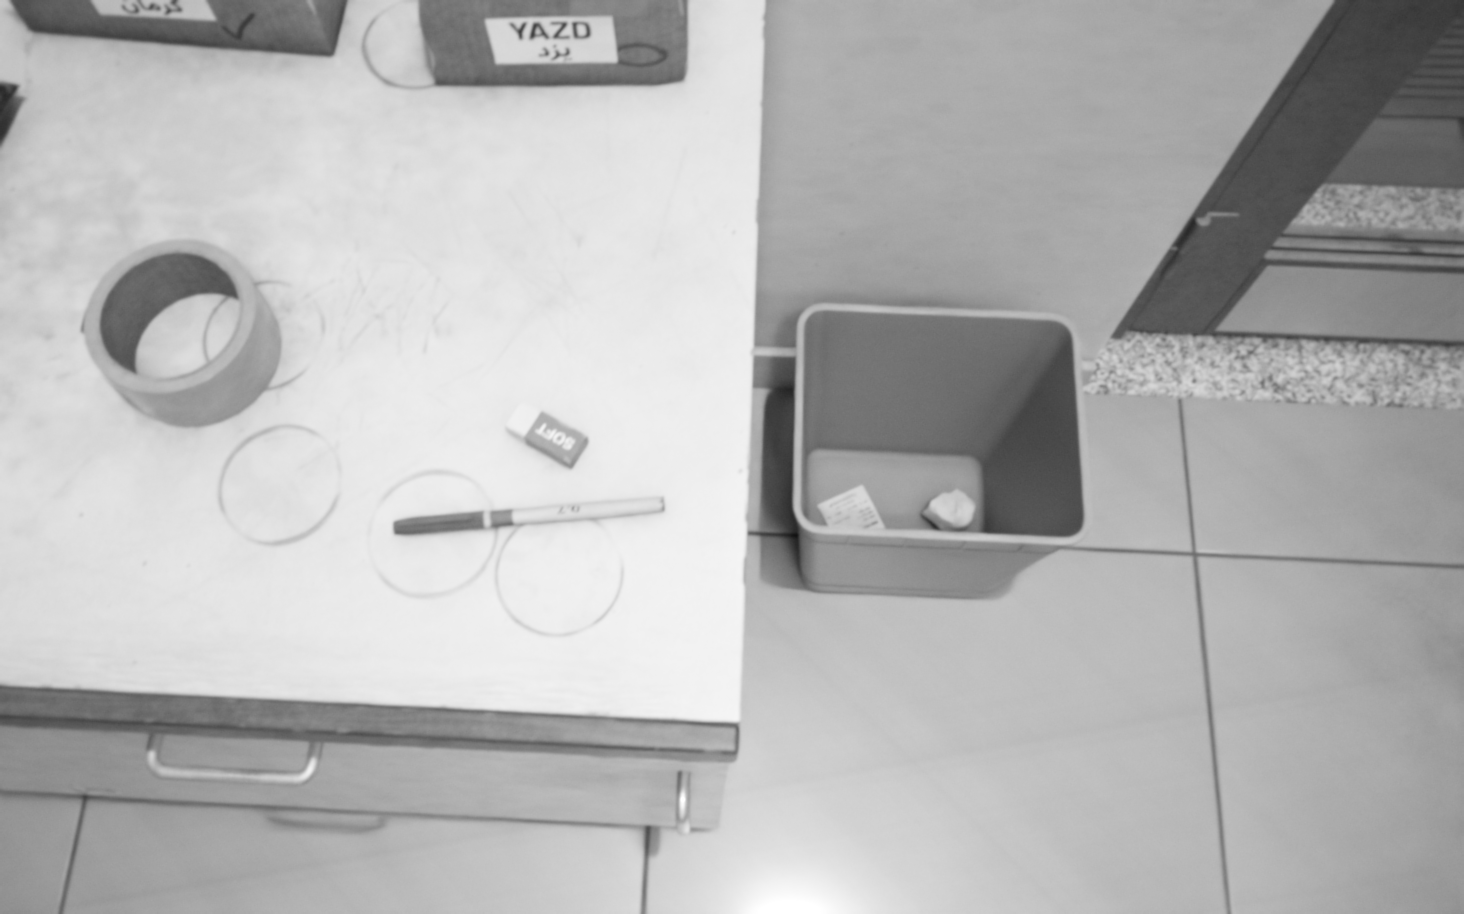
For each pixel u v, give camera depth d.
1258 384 1.507
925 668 1.393
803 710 1.378
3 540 0.697
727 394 0.725
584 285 0.751
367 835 1.335
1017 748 1.362
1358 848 1.322
